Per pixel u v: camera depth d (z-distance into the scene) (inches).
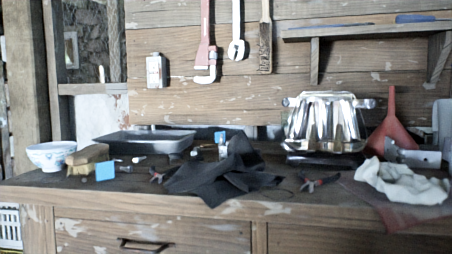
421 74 43.40
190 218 28.24
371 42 44.36
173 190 26.47
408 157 32.22
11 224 68.21
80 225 30.86
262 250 27.08
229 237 27.62
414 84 43.71
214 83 49.84
